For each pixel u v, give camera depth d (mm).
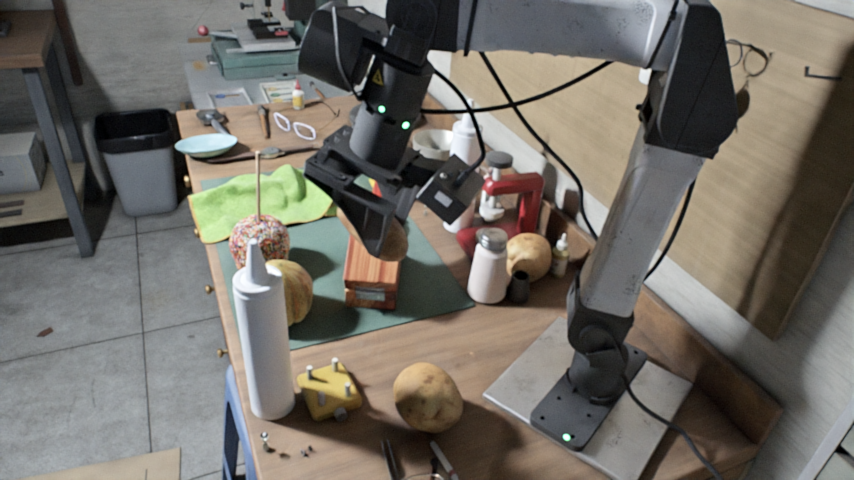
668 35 485
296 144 1294
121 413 1655
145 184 2389
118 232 2363
